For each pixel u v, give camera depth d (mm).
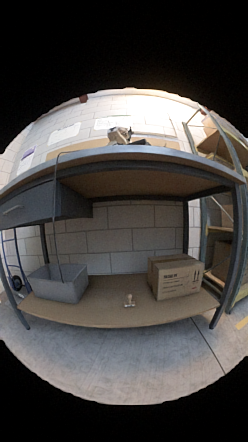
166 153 279
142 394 177
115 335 604
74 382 204
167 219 1022
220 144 578
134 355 450
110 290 770
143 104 667
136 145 270
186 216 932
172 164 329
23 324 441
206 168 317
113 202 967
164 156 291
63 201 389
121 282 880
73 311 536
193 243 1081
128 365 382
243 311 528
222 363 212
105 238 1024
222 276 833
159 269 595
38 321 590
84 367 335
